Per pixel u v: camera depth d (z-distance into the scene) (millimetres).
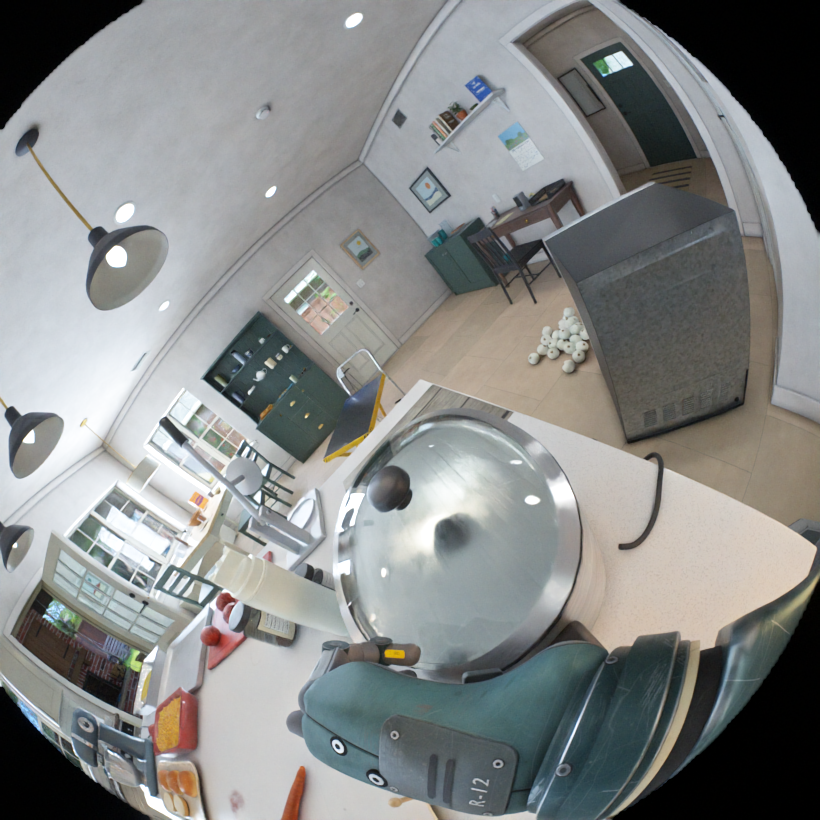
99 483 2760
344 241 3696
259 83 948
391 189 3622
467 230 2966
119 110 443
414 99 1950
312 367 3625
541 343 1908
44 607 2082
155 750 252
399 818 89
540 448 189
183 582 2810
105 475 2952
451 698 54
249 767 222
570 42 1124
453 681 115
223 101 910
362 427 1652
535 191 2116
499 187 2385
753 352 585
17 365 869
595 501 272
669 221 458
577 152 1450
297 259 3588
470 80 1423
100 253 366
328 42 862
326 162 2761
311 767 202
